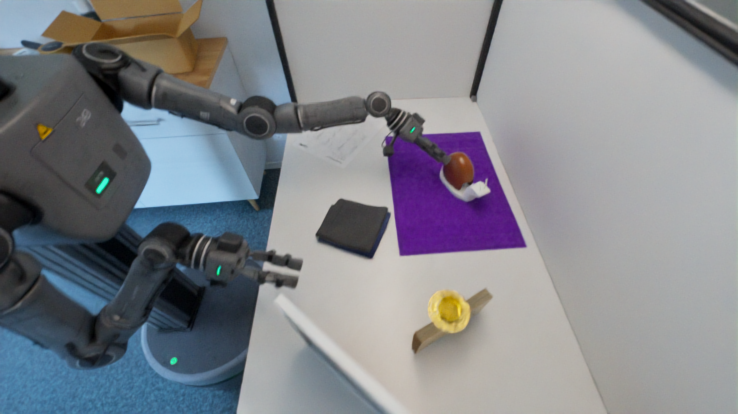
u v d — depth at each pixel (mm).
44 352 1392
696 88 411
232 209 1870
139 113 1229
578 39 628
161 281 588
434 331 589
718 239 393
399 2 954
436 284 756
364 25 1001
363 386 404
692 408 436
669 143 451
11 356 1383
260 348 671
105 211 615
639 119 498
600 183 587
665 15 427
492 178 962
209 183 1574
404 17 988
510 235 837
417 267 784
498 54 996
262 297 740
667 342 468
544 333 686
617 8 530
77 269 787
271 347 672
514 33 887
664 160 459
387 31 1019
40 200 507
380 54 1078
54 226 538
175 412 1252
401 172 980
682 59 427
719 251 393
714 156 393
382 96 791
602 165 580
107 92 654
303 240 835
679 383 453
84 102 574
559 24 685
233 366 1126
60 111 527
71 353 591
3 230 452
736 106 368
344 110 803
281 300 474
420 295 740
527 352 662
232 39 1423
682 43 426
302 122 798
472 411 600
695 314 426
